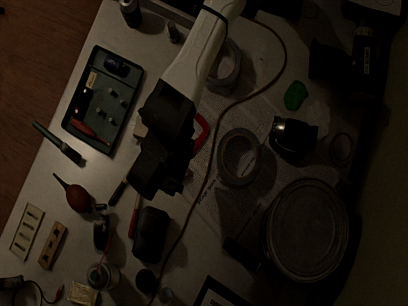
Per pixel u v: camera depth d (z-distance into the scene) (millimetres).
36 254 1093
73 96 1161
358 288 593
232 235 921
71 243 1067
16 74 2153
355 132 859
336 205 687
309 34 967
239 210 930
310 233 698
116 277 945
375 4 827
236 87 1012
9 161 2035
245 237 907
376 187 679
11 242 1122
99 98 1146
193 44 676
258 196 921
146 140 725
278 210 736
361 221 701
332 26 946
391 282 490
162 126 673
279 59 985
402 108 668
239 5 672
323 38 949
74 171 1118
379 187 662
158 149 712
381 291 509
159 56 1115
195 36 678
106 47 1182
